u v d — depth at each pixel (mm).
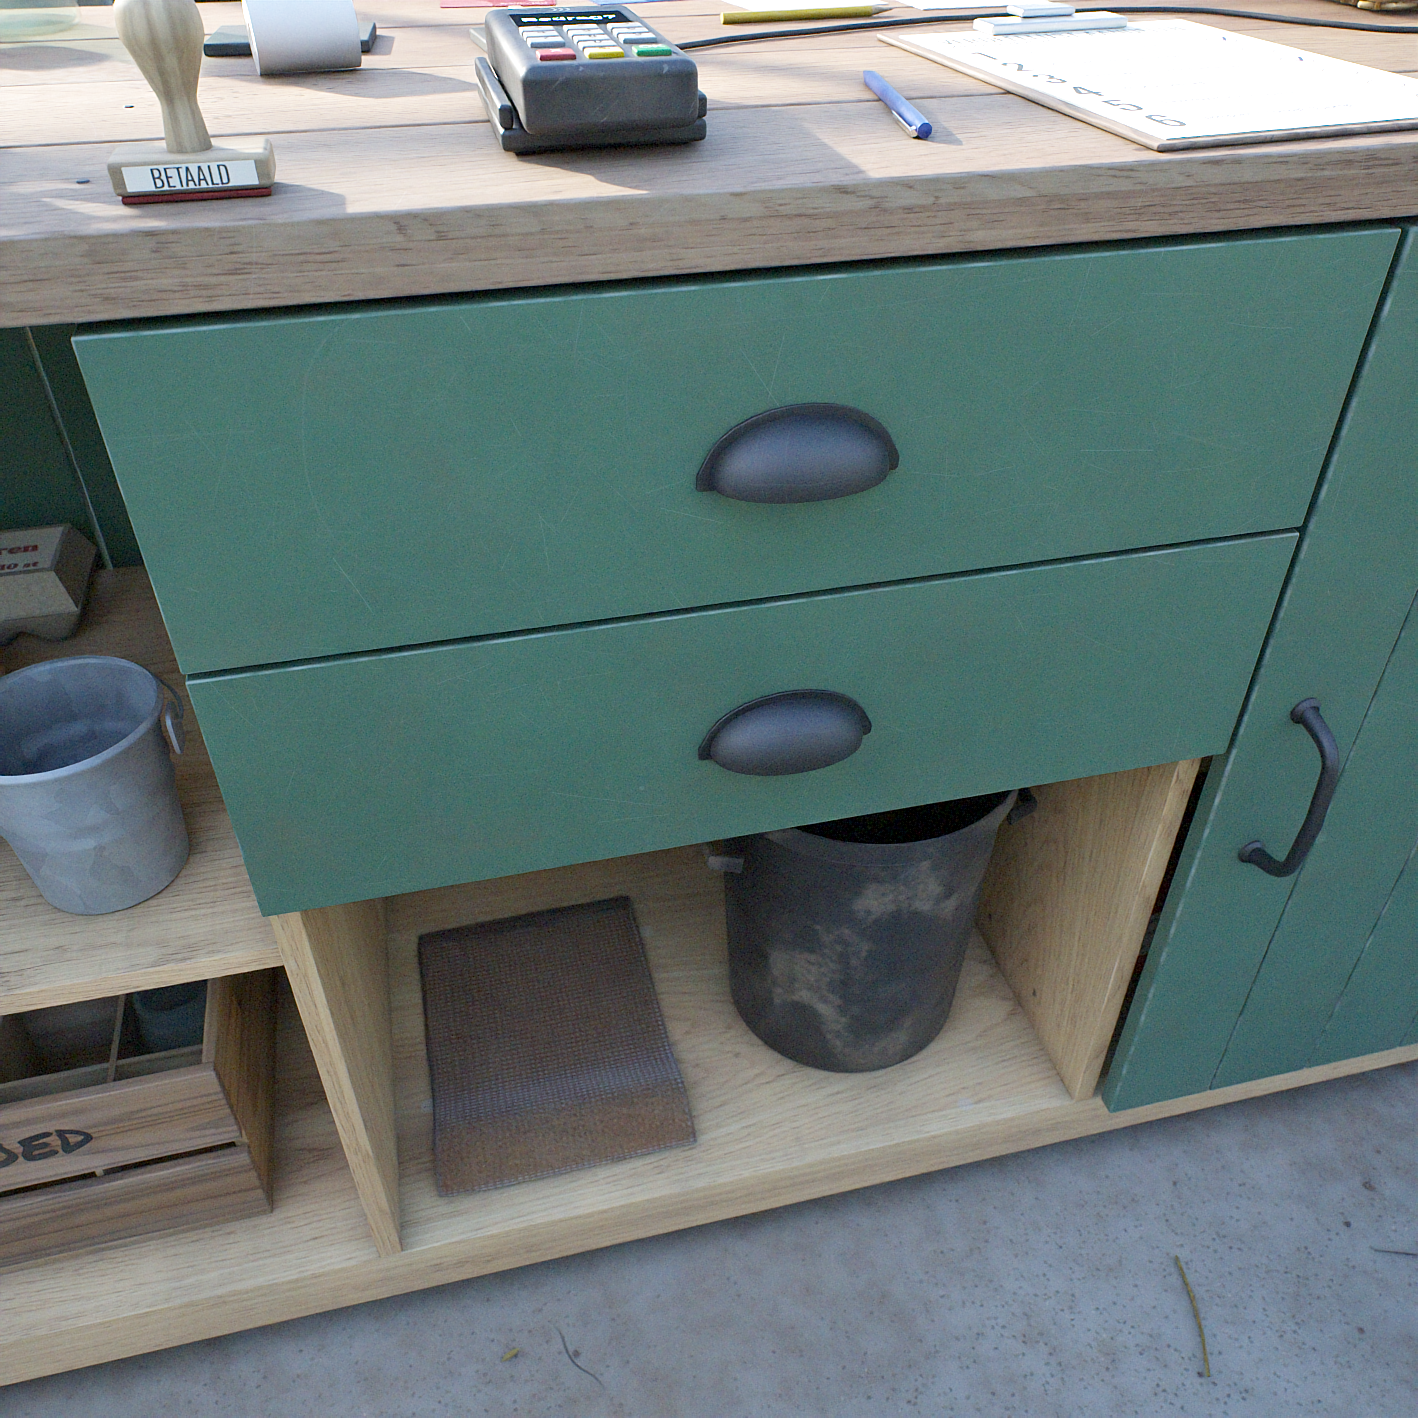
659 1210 1015
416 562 577
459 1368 998
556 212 497
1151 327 596
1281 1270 1063
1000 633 692
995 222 545
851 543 631
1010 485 633
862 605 657
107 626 1043
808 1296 1046
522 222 497
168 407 507
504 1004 1149
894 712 709
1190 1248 1079
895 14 875
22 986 733
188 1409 974
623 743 674
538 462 562
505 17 607
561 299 519
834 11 856
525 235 500
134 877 770
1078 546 668
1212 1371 996
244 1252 963
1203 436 643
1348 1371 996
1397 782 867
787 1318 1031
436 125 603
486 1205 994
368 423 531
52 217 475
